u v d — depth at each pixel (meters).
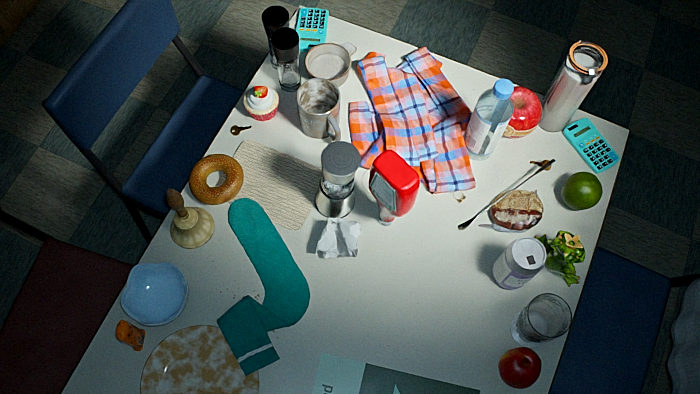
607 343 1.276
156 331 1.014
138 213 1.556
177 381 0.976
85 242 1.862
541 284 1.048
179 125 1.477
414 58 1.206
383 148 1.128
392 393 0.973
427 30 2.179
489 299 1.038
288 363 0.996
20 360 1.256
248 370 0.966
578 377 1.249
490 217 1.096
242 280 1.049
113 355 0.998
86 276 1.329
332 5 2.222
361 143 1.145
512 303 1.035
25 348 1.266
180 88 2.080
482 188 1.118
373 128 1.152
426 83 1.188
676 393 1.113
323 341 1.010
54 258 1.345
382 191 0.944
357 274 1.054
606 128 1.170
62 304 1.304
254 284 1.047
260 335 1.002
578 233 1.085
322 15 1.257
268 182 1.116
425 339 1.012
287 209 1.096
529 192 1.087
